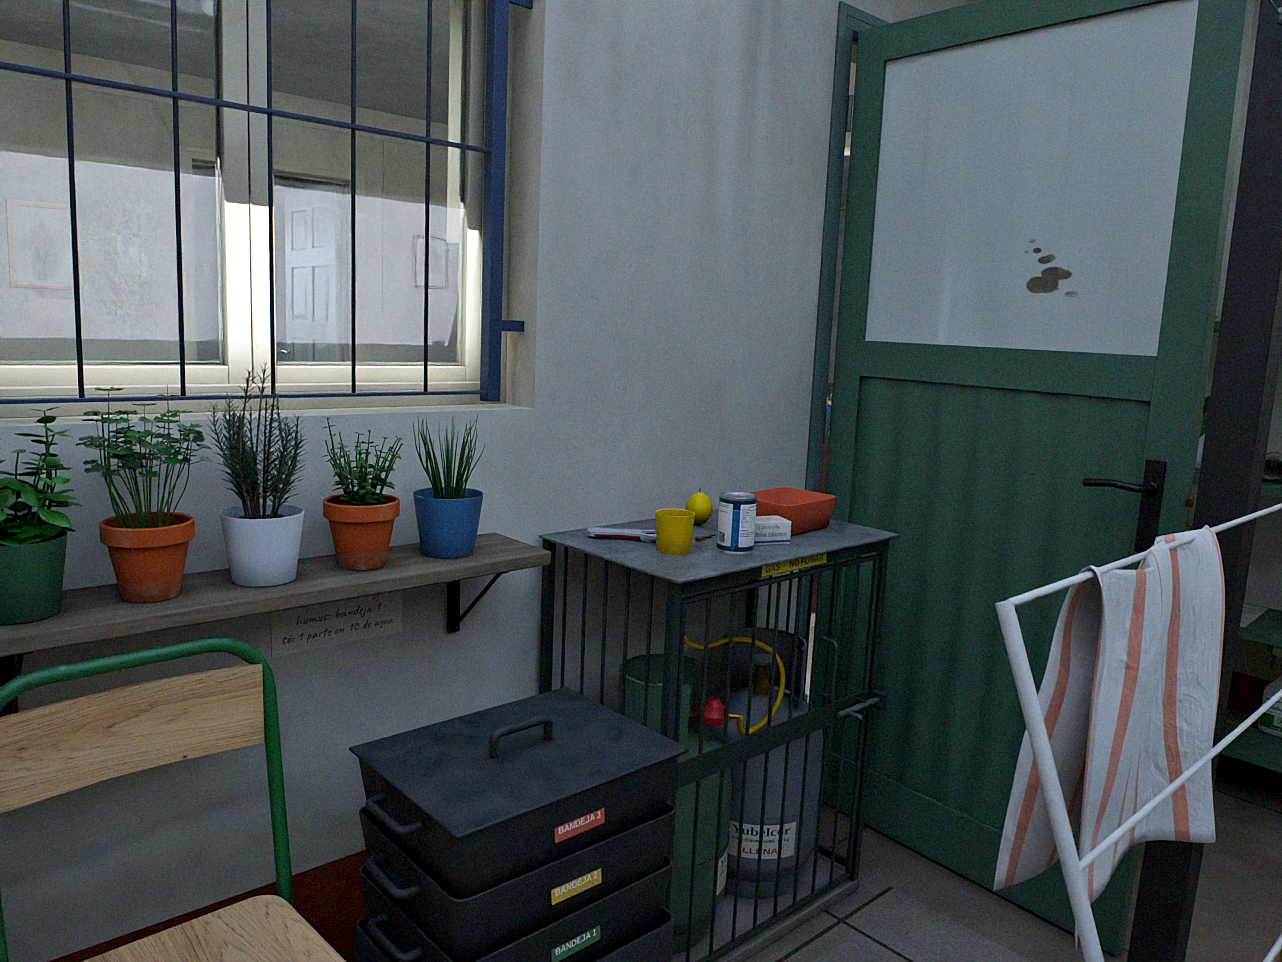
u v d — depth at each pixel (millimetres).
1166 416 1817
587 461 1961
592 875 1349
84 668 1171
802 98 2245
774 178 2220
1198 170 1741
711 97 2044
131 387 1445
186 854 1510
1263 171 1502
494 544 1703
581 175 1841
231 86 1511
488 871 1221
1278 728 2709
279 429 1437
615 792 1354
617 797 1360
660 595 2169
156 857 1478
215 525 1466
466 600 1808
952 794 2263
